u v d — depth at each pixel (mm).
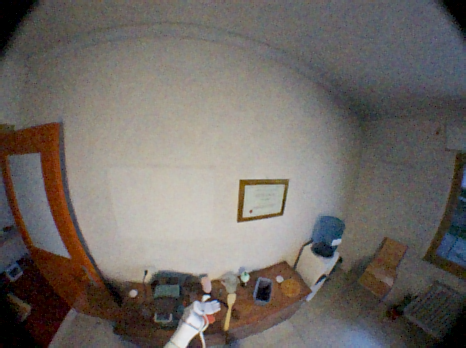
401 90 439
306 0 217
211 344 457
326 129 985
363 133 1324
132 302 433
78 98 323
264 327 615
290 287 735
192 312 346
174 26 405
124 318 296
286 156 863
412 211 613
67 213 310
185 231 710
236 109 688
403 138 745
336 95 975
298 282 798
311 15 293
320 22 316
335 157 1101
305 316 809
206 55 559
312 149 950
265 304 623
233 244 847
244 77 663
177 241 702
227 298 668
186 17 362
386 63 330
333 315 704
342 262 1454
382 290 500
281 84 754
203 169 688
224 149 708
